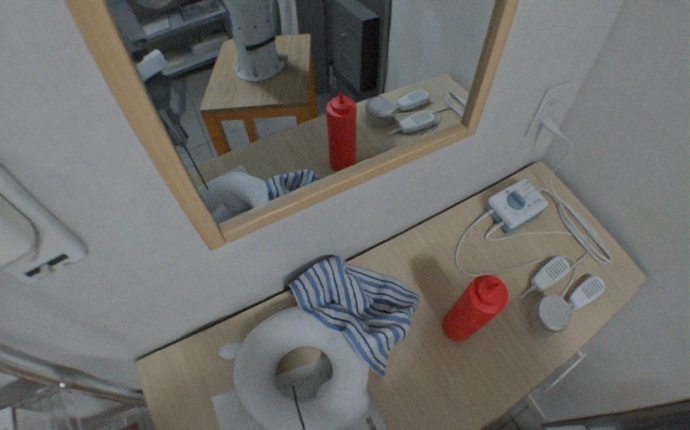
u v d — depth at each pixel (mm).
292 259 563
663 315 619
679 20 395
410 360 548
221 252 452
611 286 607
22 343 363
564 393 1056
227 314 598
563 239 667
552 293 605
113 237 332
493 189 735
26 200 230
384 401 513
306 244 549
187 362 539
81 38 187
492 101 504
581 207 711
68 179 256
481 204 714
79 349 444
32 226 245
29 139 211
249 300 598
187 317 536
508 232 664
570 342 552
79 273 339
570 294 593
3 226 199
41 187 245
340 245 611
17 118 195
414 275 630
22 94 187
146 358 538
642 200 595
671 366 623
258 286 575
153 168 300
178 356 544
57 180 250
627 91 539
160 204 336
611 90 569
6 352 356
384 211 597
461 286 617
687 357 577
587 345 884
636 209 615
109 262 354
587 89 617
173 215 357
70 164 248
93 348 462
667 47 434
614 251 649
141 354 553
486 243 665
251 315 588
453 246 662
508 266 637
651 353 673
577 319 575
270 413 438
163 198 333
